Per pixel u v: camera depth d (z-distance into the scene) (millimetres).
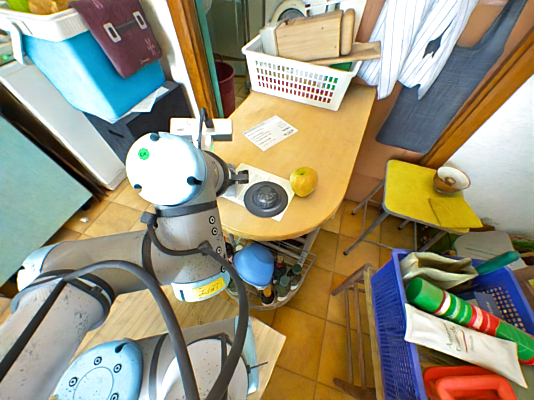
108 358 234
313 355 977
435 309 477
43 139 1156
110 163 1373
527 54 634
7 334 130
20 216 1006
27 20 610
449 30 635
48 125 1020
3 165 905
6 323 138
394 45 654
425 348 494
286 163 583
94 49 720
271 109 726
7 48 829
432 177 934
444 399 389
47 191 1083
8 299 1048
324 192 529
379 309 628
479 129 845
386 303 612
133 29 780
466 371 427
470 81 693
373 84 795
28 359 125
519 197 1026
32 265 190
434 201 851
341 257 1244
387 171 949
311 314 1072
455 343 422
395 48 658
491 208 1127
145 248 195
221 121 307
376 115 962
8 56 838
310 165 581
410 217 817
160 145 167
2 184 918
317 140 640
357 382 926
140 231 211
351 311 1084
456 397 395
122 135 998
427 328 448
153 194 172
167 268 195
